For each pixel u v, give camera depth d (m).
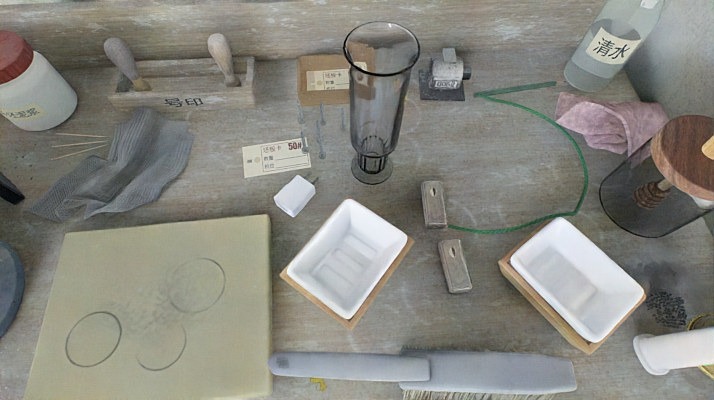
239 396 0.374
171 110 0.558
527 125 0.556
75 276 0.426
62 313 0.408
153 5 0.517
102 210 0.461
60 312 0.409
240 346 0.394
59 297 0.416
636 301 0.391
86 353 0.390
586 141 0.538
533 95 0.582
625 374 0.406
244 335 0.399
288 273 0.403
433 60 0.545
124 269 0.431
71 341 0.395
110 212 0.487
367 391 0.396
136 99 0.534
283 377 0.402
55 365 0.385
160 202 0.494
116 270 0.430
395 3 0.538
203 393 0.374
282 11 0.536
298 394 0.394
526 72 0.604
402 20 0.563
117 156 0.522
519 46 0.621
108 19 0.528
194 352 0.391
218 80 0.577
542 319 0.431
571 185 0.511
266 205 0.493
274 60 0.611
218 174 0.514
